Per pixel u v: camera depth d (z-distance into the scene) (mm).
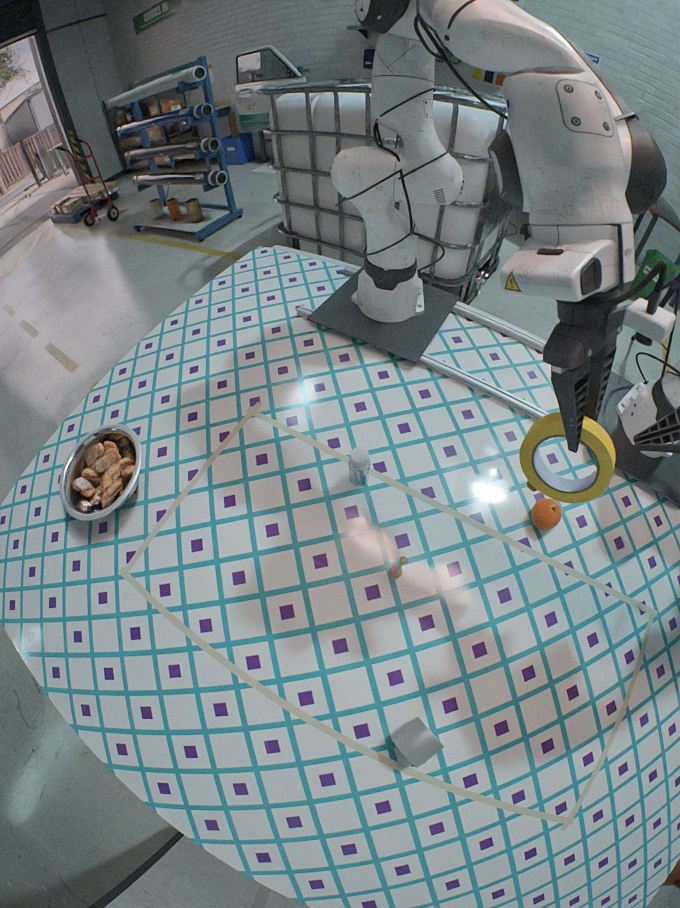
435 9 180
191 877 390
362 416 699
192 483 634
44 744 809
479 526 584
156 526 592
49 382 1772
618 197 158
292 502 614
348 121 1105
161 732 415
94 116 3137
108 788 768
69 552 562
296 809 362
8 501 613
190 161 4131
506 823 326
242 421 699
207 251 2364
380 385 736
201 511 607
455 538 575
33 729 833
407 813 355
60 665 451
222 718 436
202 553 570
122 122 3400
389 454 656
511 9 141
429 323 795
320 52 2172
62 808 660
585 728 394
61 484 552
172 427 698
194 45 2311
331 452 661
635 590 502
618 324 216
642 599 491
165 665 473
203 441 679
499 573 542
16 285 2635
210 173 2083
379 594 535
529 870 262
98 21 1696
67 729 870
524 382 739
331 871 299
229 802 362
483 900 239
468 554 561
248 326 842
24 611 493
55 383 1762
